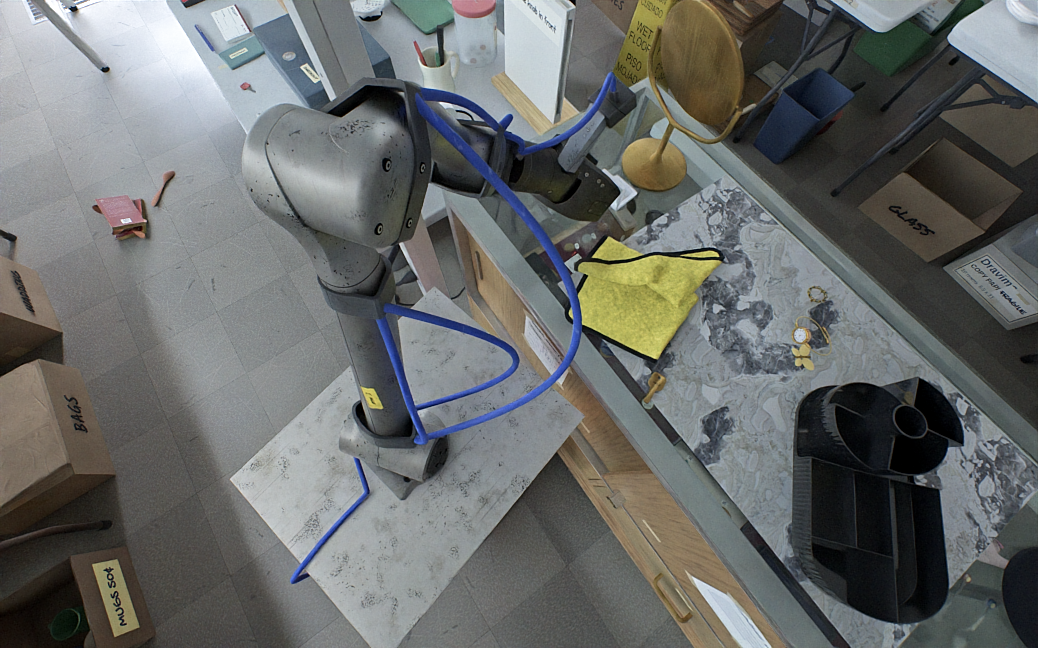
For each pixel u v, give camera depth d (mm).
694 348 653
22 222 1835
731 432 609
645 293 681
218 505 1448
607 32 2313
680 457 604
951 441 498
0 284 1537
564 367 367
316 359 1636
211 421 1547
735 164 793
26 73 2146
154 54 2206
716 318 671
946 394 633
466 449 603
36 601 1321
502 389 635
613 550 1416
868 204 1876
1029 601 530
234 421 1548
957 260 1758
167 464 1492
